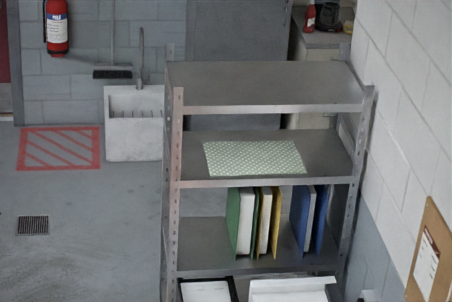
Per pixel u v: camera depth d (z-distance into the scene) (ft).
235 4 17.418
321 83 10.976
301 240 11.942
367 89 10.451
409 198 9.564
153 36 19.392
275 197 11.738
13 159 18.818
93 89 19.872
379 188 10.594
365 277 11.223
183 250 11.922
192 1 17.943
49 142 19.517
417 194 9.317
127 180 18.394
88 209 17.408
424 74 9.033
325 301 10.949
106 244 16.472
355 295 11.645
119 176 18.506
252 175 10.987
